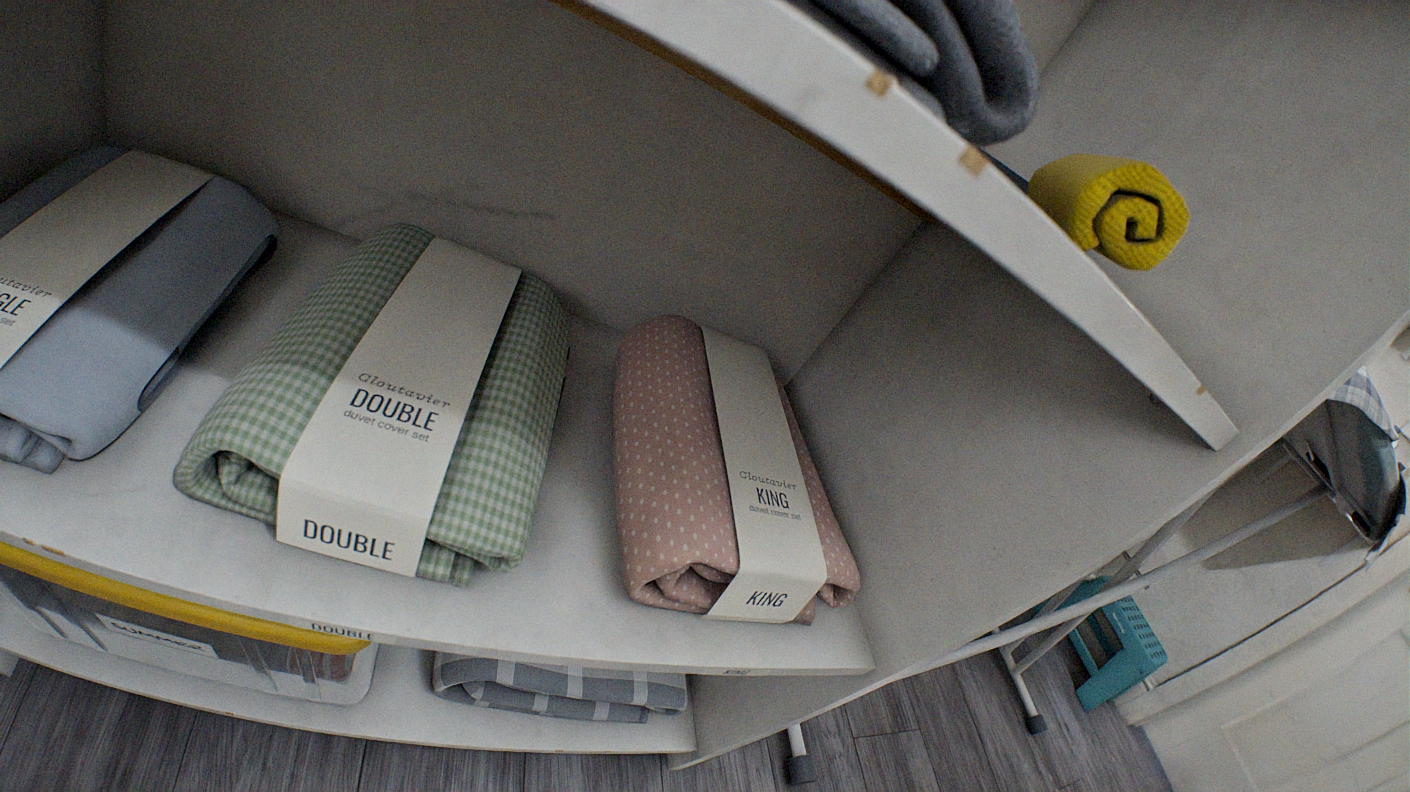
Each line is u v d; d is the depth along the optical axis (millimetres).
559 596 323
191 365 283
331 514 237
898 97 100
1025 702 1066
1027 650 1256
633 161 451
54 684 326
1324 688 866
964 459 405
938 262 491
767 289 569
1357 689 792
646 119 426
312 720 412
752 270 549
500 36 362
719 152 455
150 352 242
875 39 140
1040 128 412
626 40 379
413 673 498
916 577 410
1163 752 1165
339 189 422
